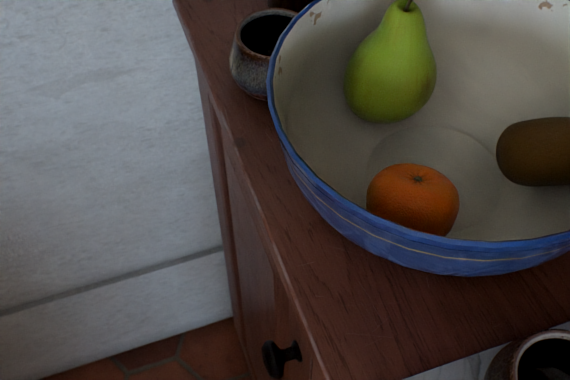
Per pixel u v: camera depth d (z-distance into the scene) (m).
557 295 0.484
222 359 1.350
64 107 0.837
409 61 0.482
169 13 0.782
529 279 0.491
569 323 0.468
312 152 0.514
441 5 0.552
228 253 1.017
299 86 0.520
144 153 0.949
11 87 0.788
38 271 1.078
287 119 0.496
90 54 0.789
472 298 0.481
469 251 0.386
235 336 1.379
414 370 0.449
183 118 0.922
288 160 0.441
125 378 1.326
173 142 0.952
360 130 0.553
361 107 0.511
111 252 1.105
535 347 0.433
